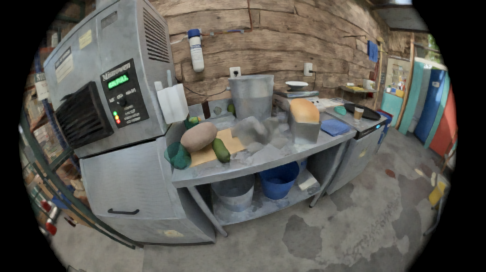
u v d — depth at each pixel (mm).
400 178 727
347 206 820
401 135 1395
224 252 713
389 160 1047
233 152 477
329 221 769
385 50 949
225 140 559
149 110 398
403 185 630
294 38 798
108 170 405
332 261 461
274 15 679
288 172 886
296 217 904
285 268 535
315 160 973
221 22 656
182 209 440
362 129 492
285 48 832
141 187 427
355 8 598
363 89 984
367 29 749
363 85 1096
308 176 938
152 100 388
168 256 638
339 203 883
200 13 588
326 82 1066
